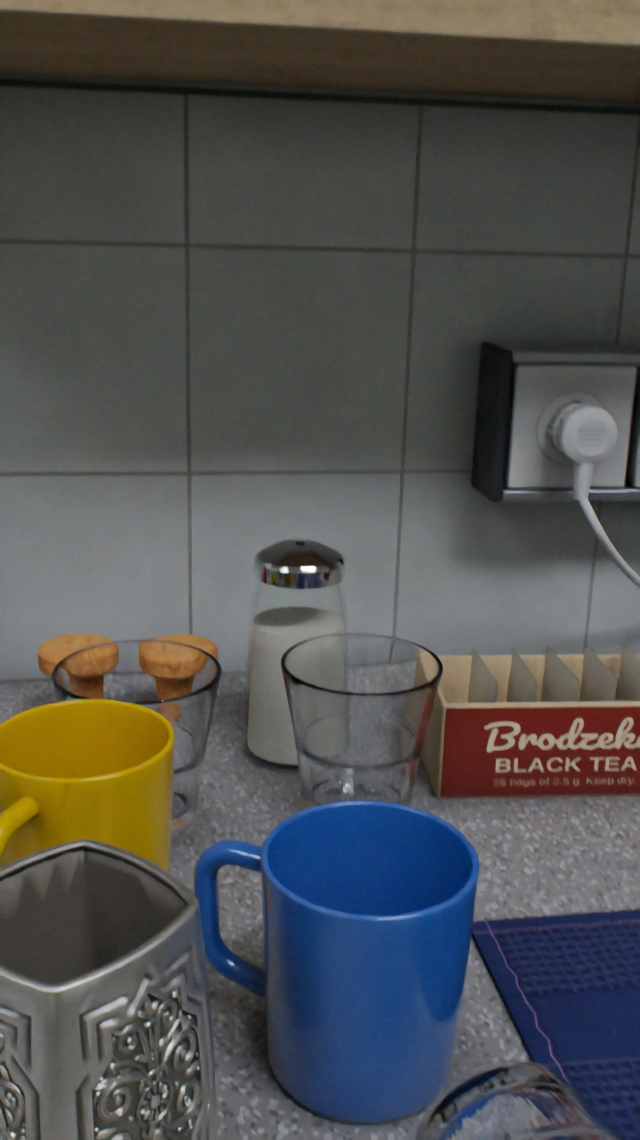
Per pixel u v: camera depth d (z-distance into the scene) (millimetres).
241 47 549
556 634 841
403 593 812
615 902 548
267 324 739
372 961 381
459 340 762
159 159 698
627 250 761
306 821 443
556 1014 464
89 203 700
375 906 462
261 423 758
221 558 783
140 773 465
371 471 781
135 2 480
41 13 476
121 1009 323
